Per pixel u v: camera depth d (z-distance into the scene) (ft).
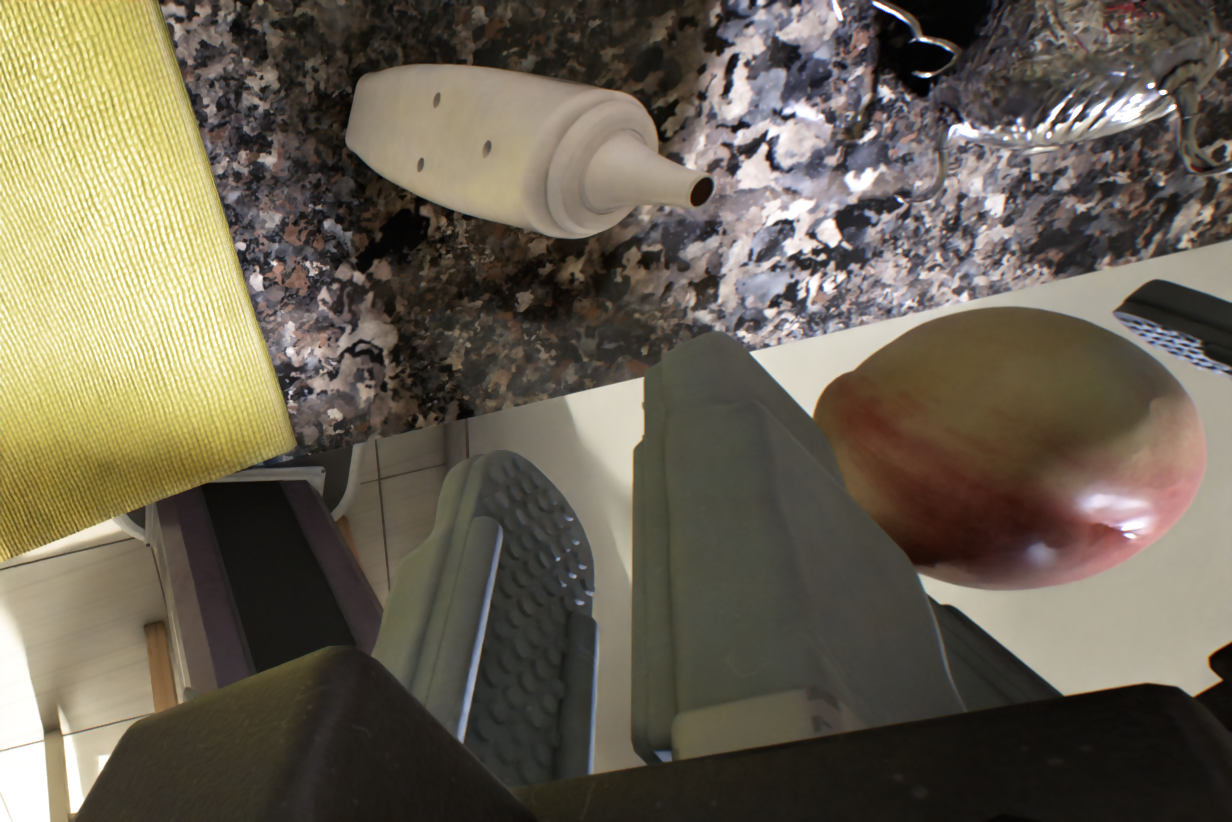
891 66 1.012
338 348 1.082
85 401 1.047
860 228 1.105
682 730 0.207
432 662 0.329
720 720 0.201
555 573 0.413
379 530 4.988
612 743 3.618
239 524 3.338
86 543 4.751
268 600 2.890
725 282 1.114
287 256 1.018
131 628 5.064
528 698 0.350
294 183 0.980
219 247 0.990
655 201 0.525
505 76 0.628
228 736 0.179
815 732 0.181
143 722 0.228
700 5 0.951
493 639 0.358
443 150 0.692
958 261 1.147
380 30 0.918
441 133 0.698
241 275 1.014
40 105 0.889
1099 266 1.181
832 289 1.141
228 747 0.175
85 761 5.504
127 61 0.885
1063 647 1.616
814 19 0.974
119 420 1.064
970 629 0.654
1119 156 1.107
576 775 0.329
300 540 3.246
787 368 2.147
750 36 0.974
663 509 0.290
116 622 5.029
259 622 2.779
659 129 1.009
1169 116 1.091
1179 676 1.433
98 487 1.103
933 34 1.001
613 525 3.190
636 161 0.530
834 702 0.186
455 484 0.436
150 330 1.018
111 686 5.247
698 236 1.079
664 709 0.225
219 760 0.173
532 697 0.352
